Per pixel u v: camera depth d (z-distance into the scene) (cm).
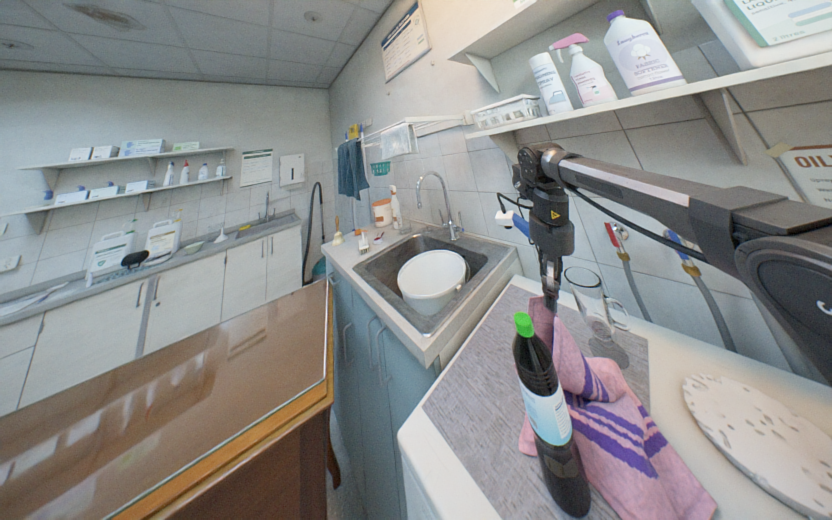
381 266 94.8
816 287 10.4
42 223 148.8
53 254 148.0
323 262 216.5
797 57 32.7
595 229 62.5
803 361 35.9
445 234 104.4
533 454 31.4
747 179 43.4
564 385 33.8
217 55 194.0
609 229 54.5
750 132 43.3
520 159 39.3
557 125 71.6
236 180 222.6
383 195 169.5
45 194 153.6
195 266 155.3
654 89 44.0
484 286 64.0
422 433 36.5
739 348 43.3
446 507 28.5
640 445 27.3
